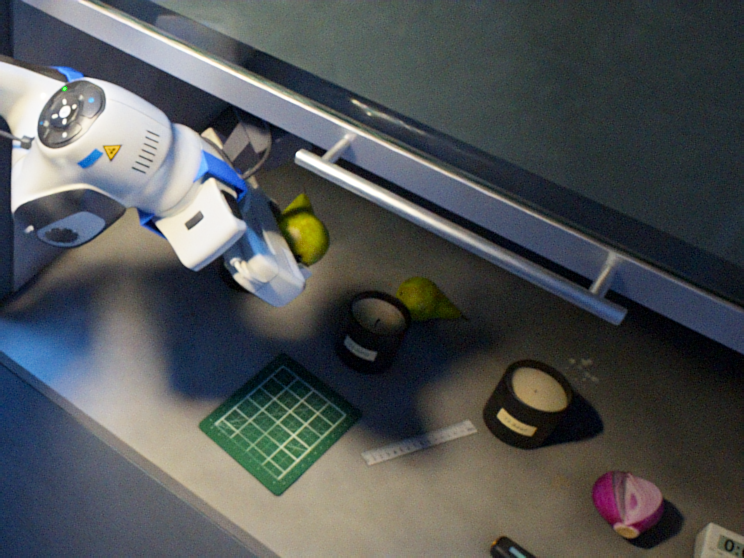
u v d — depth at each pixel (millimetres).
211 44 1483
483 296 1359
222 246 823
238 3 750
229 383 1250
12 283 1351
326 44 714
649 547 1090
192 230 837
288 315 1333
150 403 1228
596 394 1240
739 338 603
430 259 1410
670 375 1262
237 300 1352
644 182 607
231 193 844
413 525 1108
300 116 749
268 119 773
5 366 1310
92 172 803
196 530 1186
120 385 1247
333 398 1231
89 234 864
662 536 1099
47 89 899
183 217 846
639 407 1226
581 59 592
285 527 1106
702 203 589
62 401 1244
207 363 1273
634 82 578
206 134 954
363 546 1090
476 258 1412
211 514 1137
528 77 622
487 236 1445
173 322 1323
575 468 1162
